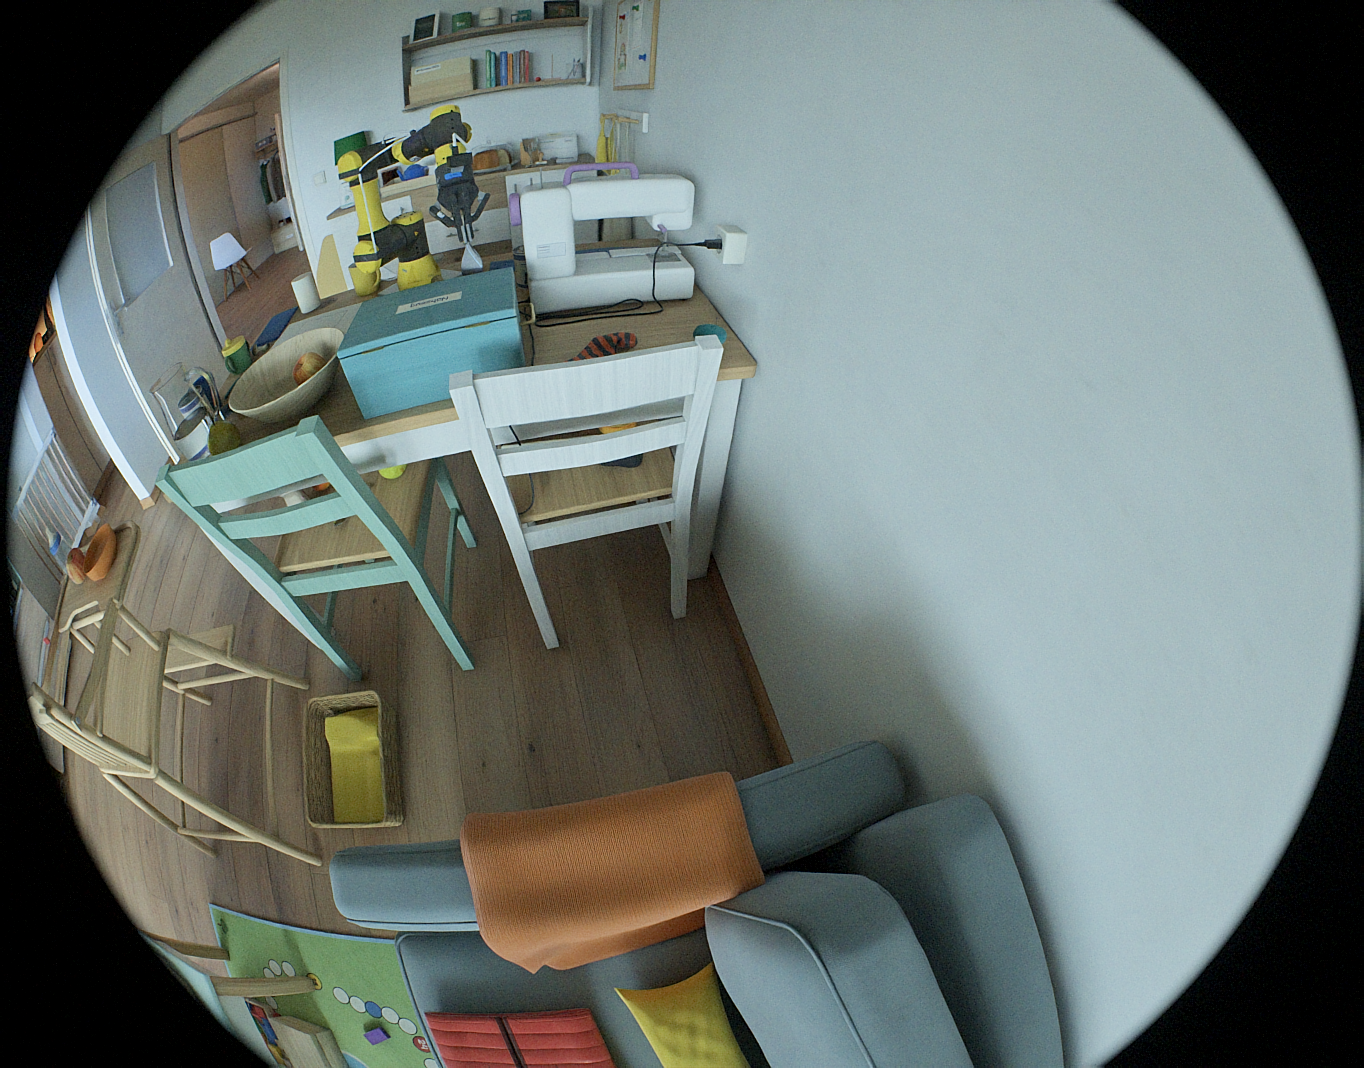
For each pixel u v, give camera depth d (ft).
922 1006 0.682
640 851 1.545
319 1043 1.092
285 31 2.108
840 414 2.113
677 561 3.861
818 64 1.380
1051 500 1.101
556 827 1.570
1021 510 1.220
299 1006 1.424
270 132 9.290
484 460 2.420
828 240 1.833
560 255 2.785
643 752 3.634
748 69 1.881
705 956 1.686
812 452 2.444
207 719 3.027
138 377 3.725
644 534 5.036
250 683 3.424
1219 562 0.582
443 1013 1.253
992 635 1.404
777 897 1.189
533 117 5.972
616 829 1.588
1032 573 1.207
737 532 3.860
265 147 9.434
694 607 4.529
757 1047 1.309
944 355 1.400
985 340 1.209
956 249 1.195
